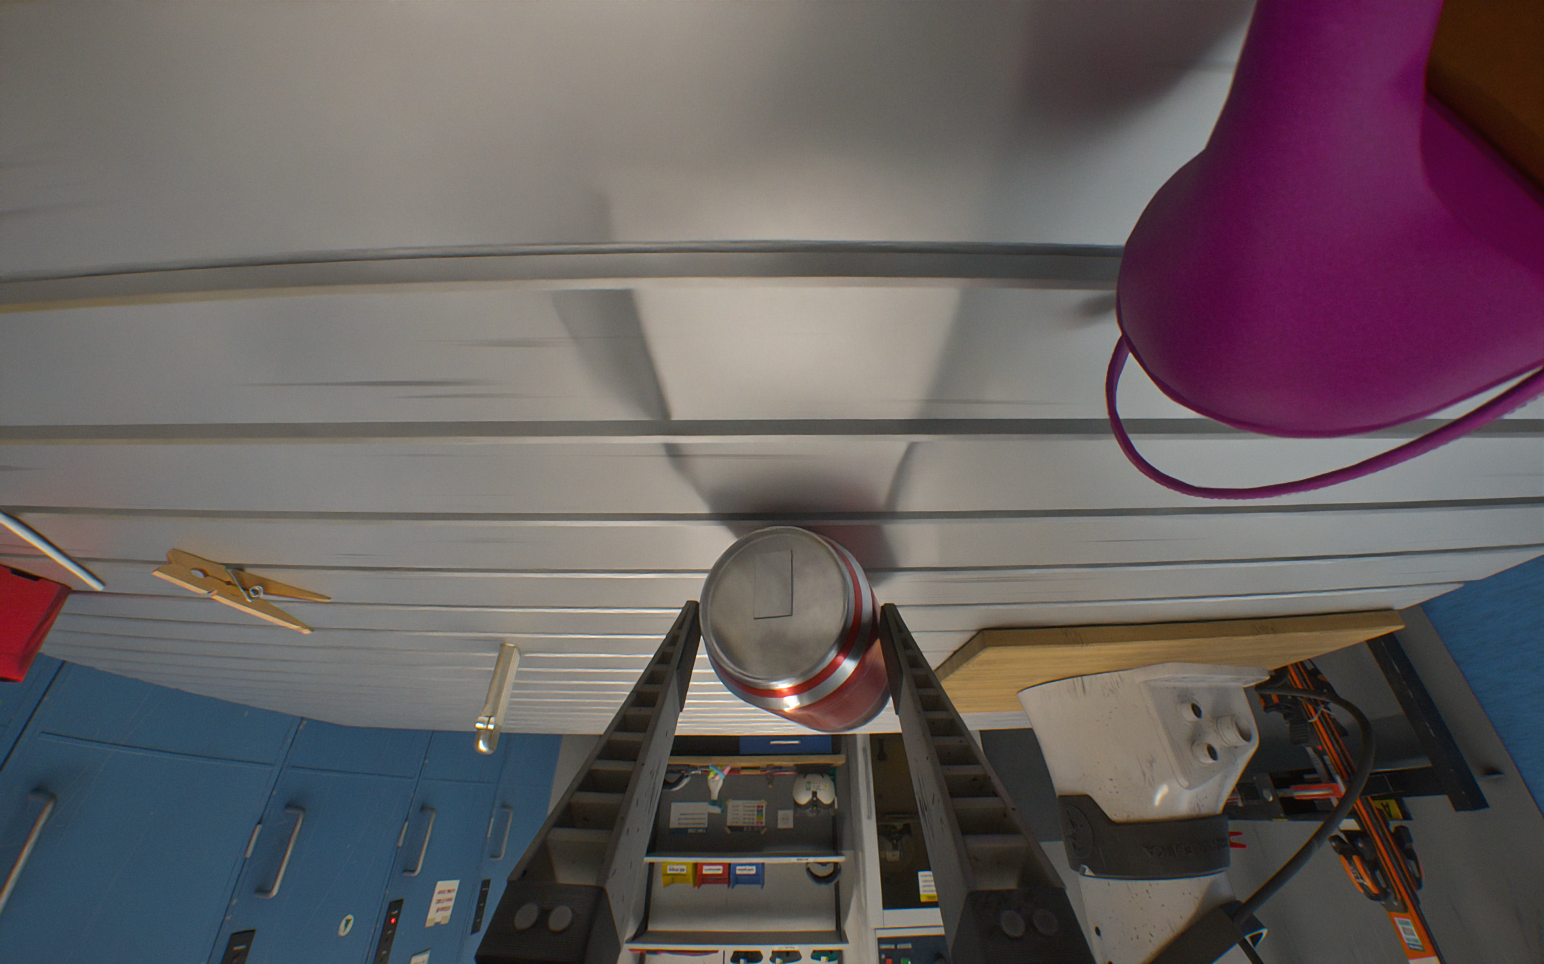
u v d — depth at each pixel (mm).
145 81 69
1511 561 263
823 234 96
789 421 155
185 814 814
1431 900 1054
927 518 198
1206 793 355
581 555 220
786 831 2619
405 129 78
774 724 747
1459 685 1045
